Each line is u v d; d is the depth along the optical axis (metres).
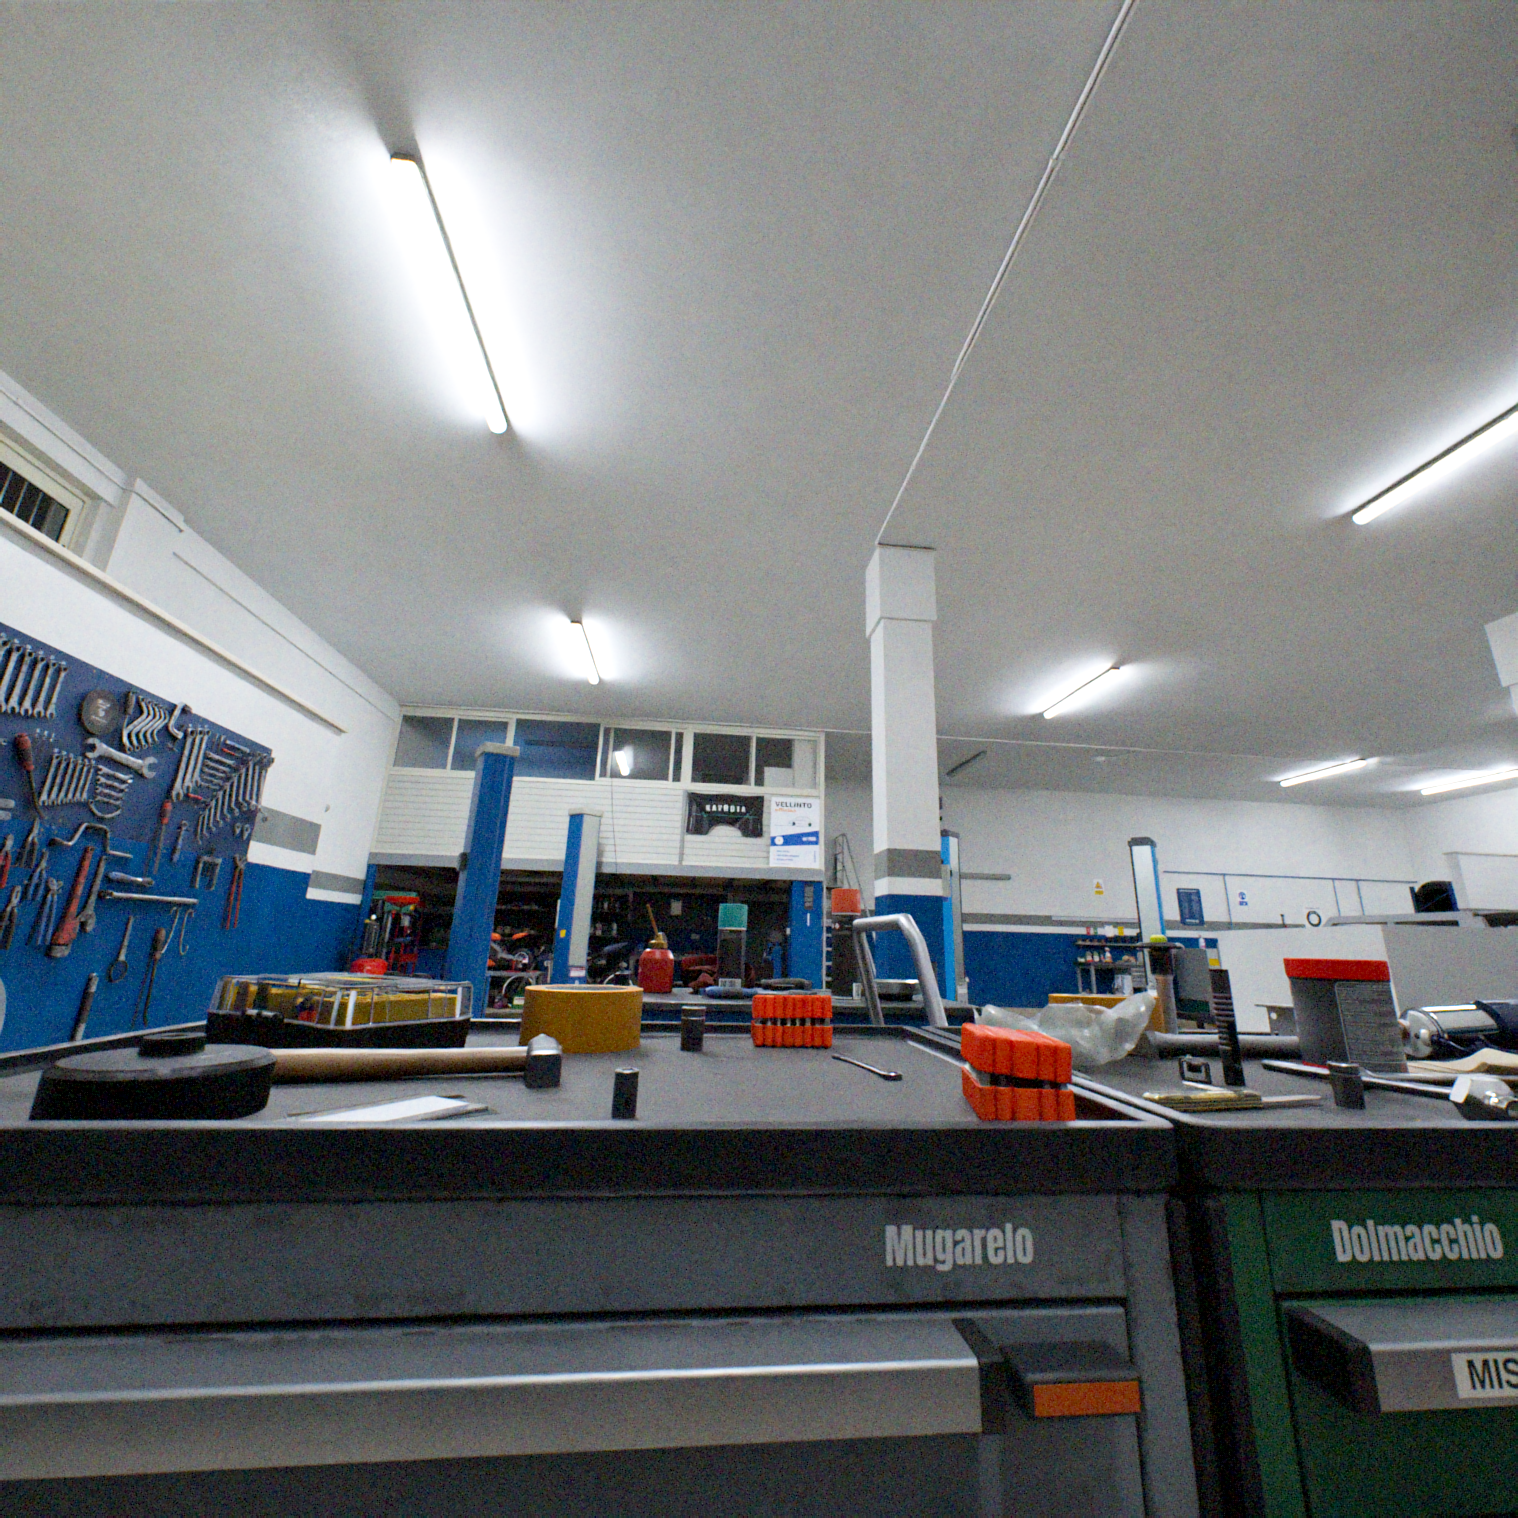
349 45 2.533
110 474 4.840
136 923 3.060
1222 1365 0.331
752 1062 0.588
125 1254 0.293
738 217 3.094
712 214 3.084
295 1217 0.304
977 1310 0.327
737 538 5.543
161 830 3.134
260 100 2.708
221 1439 0.255
